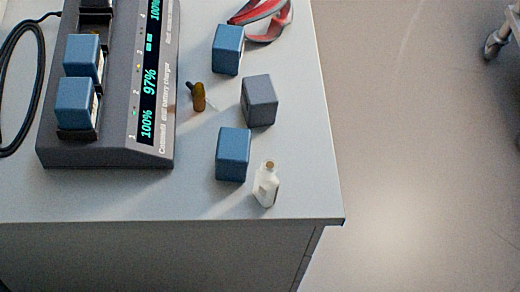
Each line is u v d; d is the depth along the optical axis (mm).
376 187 1956
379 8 2443
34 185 943
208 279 1184
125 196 933
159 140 939
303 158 977
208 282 1200
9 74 1075
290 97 1051
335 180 954
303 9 1179
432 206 1918
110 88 964
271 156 979
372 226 1875
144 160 926
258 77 985
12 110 1028
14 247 1017
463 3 2466
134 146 909
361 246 1835
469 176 1984
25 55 1101
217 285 1218
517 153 2039
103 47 991
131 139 913
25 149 982
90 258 1070
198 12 1171
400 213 1902
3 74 1066
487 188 1958
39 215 913
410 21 2402
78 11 1066
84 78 879
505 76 2239
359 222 1882
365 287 1760
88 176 953
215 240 1009
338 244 1838
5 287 1285
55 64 993
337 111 2135
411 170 1995
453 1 2472
